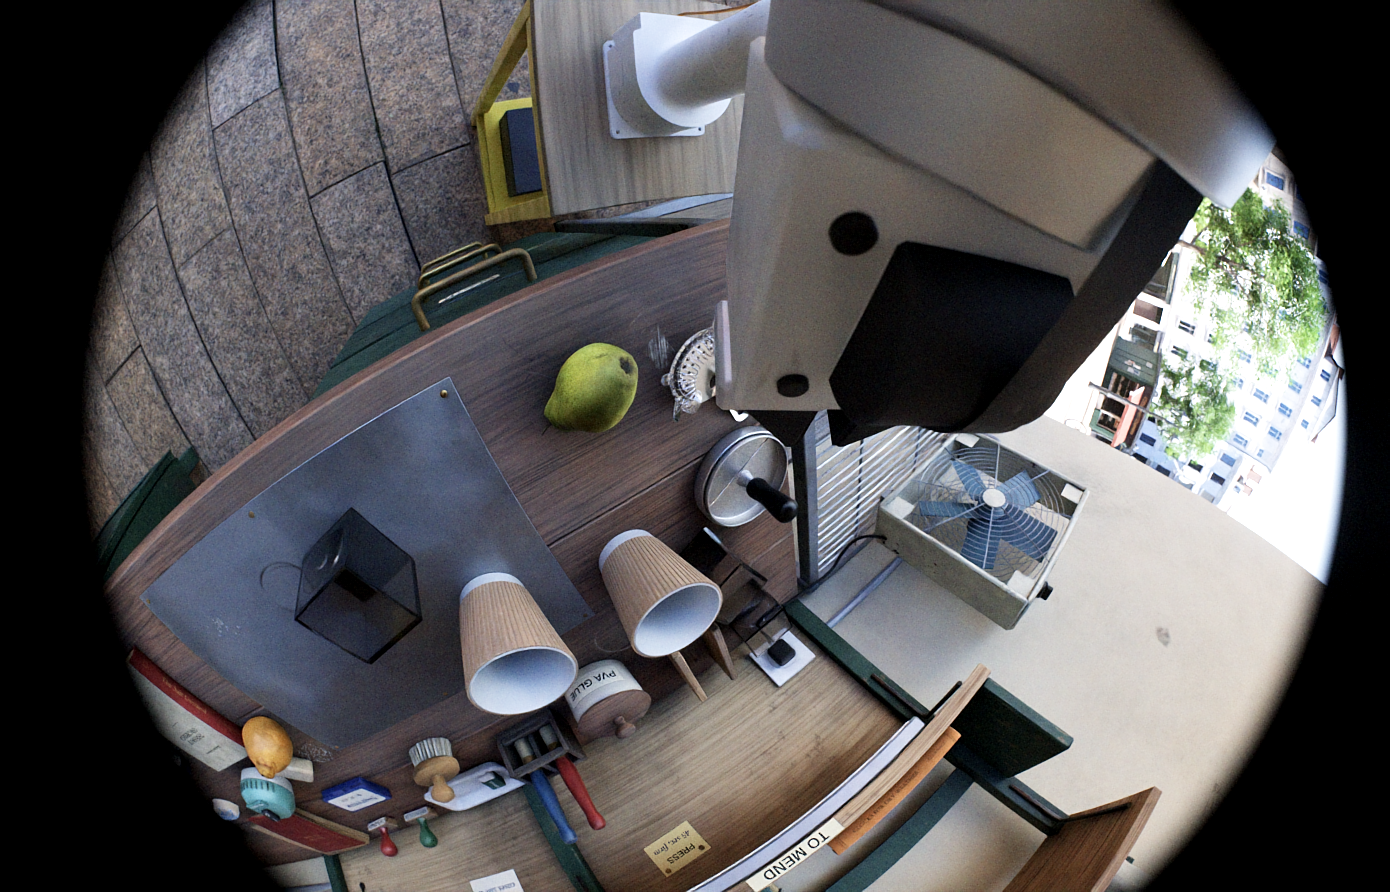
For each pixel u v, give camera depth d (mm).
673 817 484
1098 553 705
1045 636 615
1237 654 341
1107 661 517
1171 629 488
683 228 563
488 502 349
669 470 460
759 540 615
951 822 413
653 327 380
